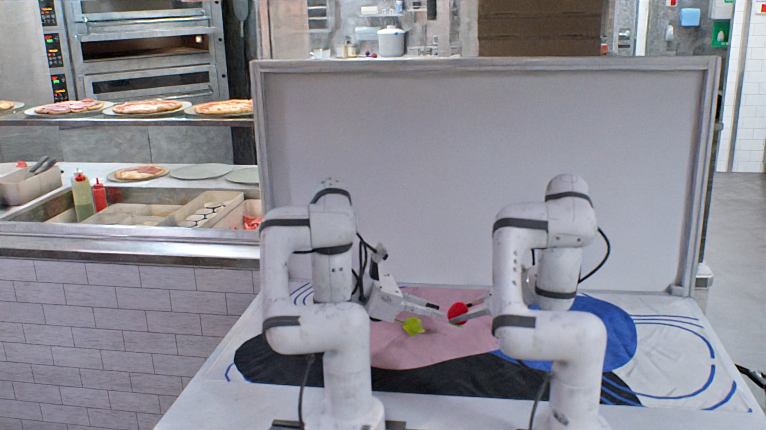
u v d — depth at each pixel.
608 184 1.864
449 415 1.404
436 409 1.426
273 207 2.027
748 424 1.339
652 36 8.350
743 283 4.083
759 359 3.254
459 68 1.800
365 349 1.155
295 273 2.094
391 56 8.644
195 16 5.848
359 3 8.839
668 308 1.832
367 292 1.468
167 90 5.847
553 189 1.237
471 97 1.849
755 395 2.971
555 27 1.915
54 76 5.377
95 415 2.528
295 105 1.931
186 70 5.892
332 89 1.900
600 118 1.813
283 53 5.164
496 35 1.954
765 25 6.048
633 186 1.855
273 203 2.026
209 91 6.093
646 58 1.721
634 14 9.869
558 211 1.171
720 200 5.644
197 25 5.892
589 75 1.784
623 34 9.919
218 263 2.223
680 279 1.914
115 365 2.439
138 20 5.623
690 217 1.845
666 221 1.870
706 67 1.705
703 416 1.371
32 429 2.607
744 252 4.549
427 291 1.981
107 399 2.494
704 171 1.785
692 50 8.318
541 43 1.935
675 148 1.807
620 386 1.484
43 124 2.285
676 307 1.836
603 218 1.895
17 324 2.461
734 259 4.440
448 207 1.954
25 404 2.573
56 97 5.422
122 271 2.310
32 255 2.342
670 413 1.385
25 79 4.210
